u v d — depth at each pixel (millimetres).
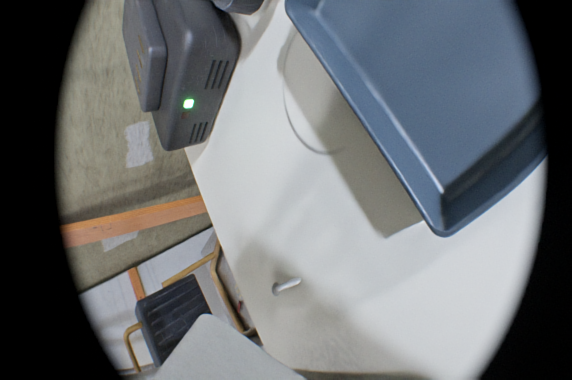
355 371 152
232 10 140
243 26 169
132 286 987
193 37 139
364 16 105
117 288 958
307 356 187
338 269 146
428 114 94
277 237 184
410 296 115
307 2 113
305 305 176
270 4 147
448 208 88
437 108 91
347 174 129
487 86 77
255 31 161
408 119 100
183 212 742
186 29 137
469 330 96
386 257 122
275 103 159
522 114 70
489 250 87
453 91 86
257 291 223
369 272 131
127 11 174
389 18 98
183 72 149
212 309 1189
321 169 142
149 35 148
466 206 75
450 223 76
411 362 120
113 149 473
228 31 160
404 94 99
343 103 123
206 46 147
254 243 210
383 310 128
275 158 169
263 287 213
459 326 99
